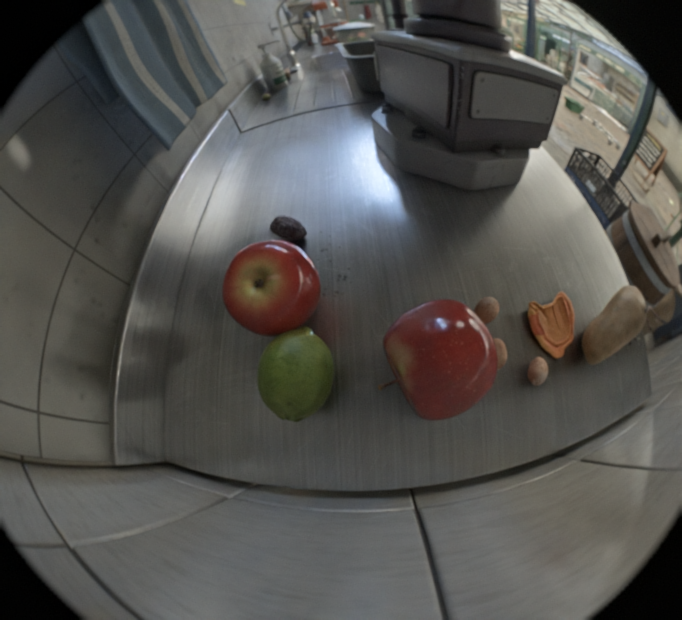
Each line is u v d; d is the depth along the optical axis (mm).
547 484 101
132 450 158
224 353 227
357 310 216
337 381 198
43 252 92
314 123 365
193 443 199
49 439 77
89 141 109
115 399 157
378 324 208
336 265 237
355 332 210
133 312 195
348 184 277
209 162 323
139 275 204
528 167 244
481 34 82
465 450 158
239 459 187
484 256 211
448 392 115
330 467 174
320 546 93
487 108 143
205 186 320
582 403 140
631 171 1119
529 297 187
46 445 72
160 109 130
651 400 105
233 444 193
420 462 162
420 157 236
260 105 484
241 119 415
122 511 77
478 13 60
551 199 219
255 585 53
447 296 205
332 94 425
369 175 277
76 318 133
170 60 113
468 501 124
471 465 152
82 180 119
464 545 73
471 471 150
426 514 121
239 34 327
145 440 179
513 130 167
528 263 198
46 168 69
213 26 212
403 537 96
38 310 90
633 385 120
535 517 71
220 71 202
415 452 166
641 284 329
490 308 174
